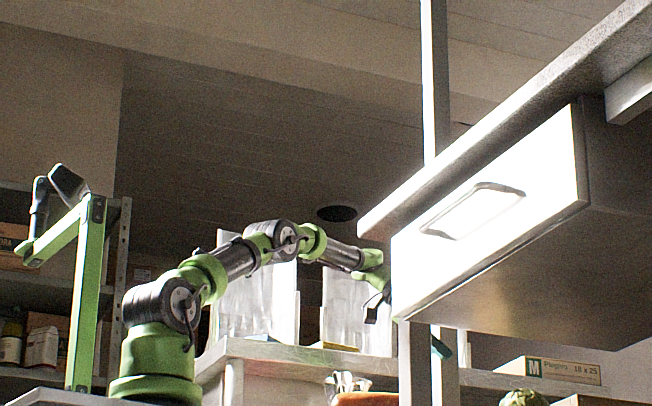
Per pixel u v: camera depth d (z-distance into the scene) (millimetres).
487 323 1797
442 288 1664
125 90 5662
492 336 7098
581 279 1617
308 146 6197
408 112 5844
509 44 5253
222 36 4728
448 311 1747
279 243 1980
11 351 4233
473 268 1590
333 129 6017
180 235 7343
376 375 2428
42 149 4919
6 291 4409
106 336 7334
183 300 1732
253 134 6075
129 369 1685
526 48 5283
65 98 5044
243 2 4828
